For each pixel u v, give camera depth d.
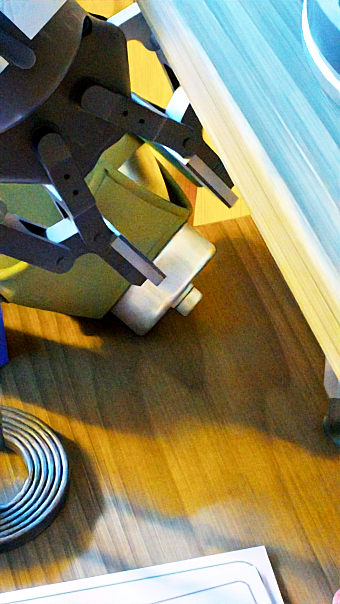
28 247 0.677
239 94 0.339
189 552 0.772
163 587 0.754
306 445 0.820
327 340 0.300
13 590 0.760
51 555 0.775
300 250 0.306
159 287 0.844
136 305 0.851
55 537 0.784
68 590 0.756
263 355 0.873
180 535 0.780
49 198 0.817
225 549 0.772
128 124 0.665
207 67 0.349
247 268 0.928
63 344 0.888
